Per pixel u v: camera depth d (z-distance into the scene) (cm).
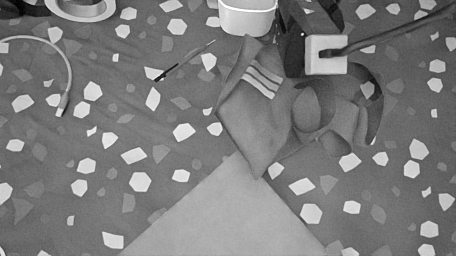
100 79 57.3
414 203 53.2
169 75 57.6
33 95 56.6
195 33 59.3
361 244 51.8
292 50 39.1
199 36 59.2
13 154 54.4
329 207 53.0
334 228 52.3
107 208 52.7
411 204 53.2
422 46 59.1
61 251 51.3
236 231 51.5
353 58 58.5
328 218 52.6
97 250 51.3
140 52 58.4
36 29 59.3
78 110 56.1
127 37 59.0
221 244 51.1
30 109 56.1
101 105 56.3
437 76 57.9
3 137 55.0
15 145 54.8
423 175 54.2
